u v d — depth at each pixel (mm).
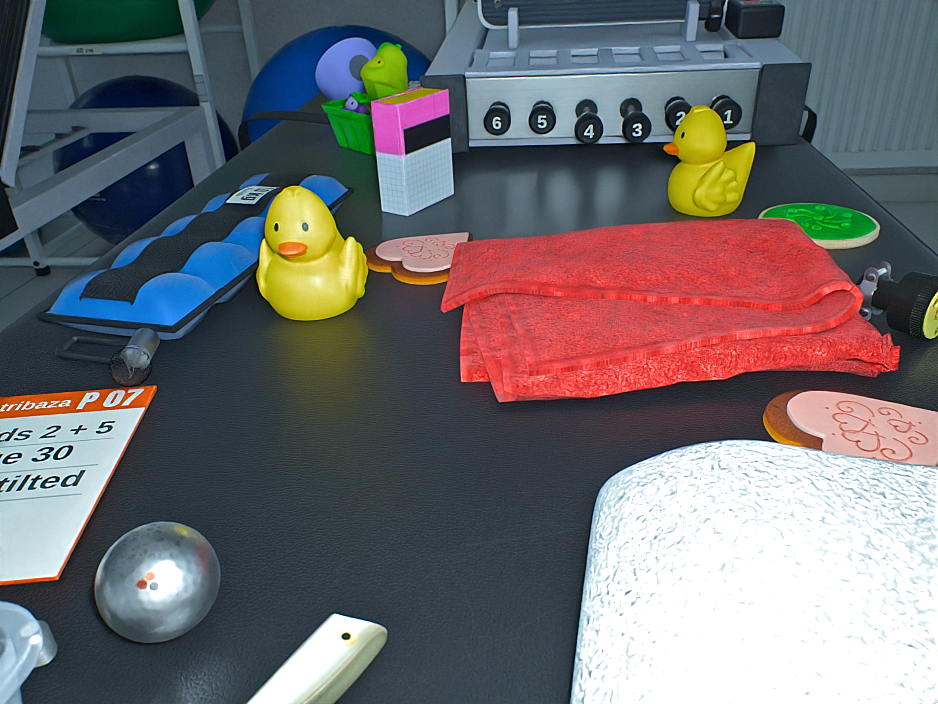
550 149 868
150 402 431
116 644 285
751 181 736
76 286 492
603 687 220
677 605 231
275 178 678
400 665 271
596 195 724
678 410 403
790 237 489
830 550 240
